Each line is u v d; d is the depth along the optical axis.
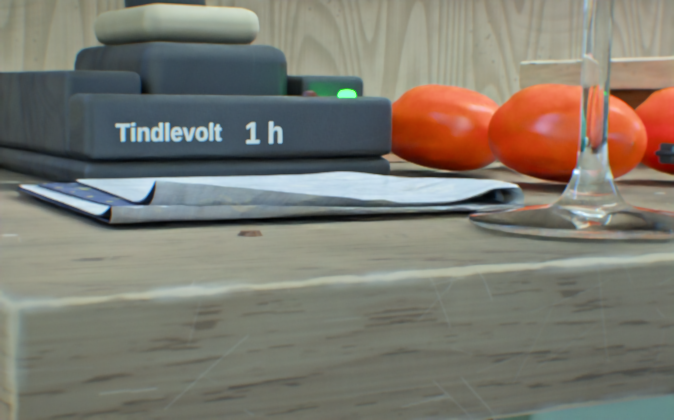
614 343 0.325
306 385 0.282
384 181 0.496
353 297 0.286
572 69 0.778
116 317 0.259
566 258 0.319
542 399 0.315
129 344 0.260
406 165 0.720
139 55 0.563
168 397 0.266
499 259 0.313
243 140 0.544
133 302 0.260
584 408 0.359
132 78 0.546
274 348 0.277
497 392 0.308
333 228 0.380
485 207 0.420
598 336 0.322
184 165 0.533
